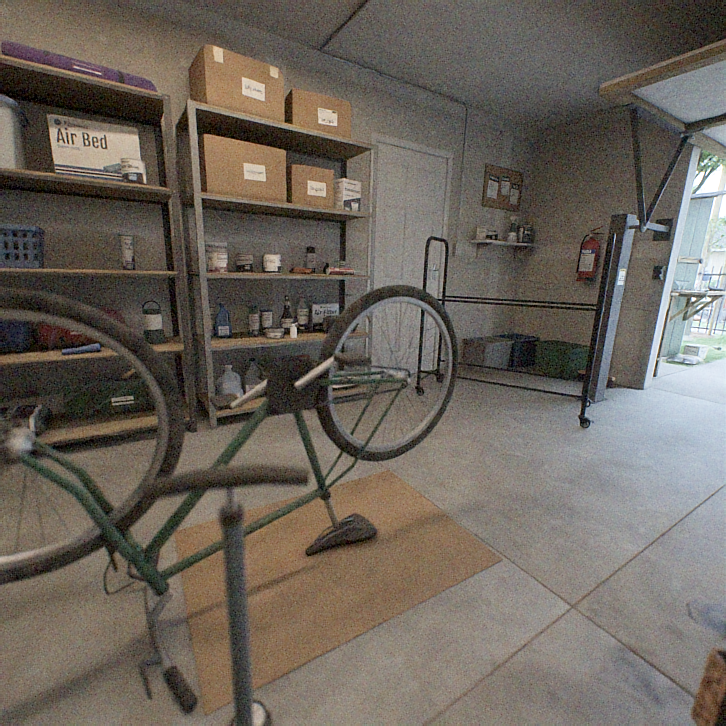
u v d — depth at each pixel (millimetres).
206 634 1063
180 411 1002
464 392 3296
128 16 2136
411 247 3523
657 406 3074
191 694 889
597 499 1766
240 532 631
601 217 3663
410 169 3340
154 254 2443
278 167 2348
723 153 3214
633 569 1348
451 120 3465
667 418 2816
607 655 1039
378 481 1859
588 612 1170
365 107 2998
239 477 602
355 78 2906
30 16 1936
